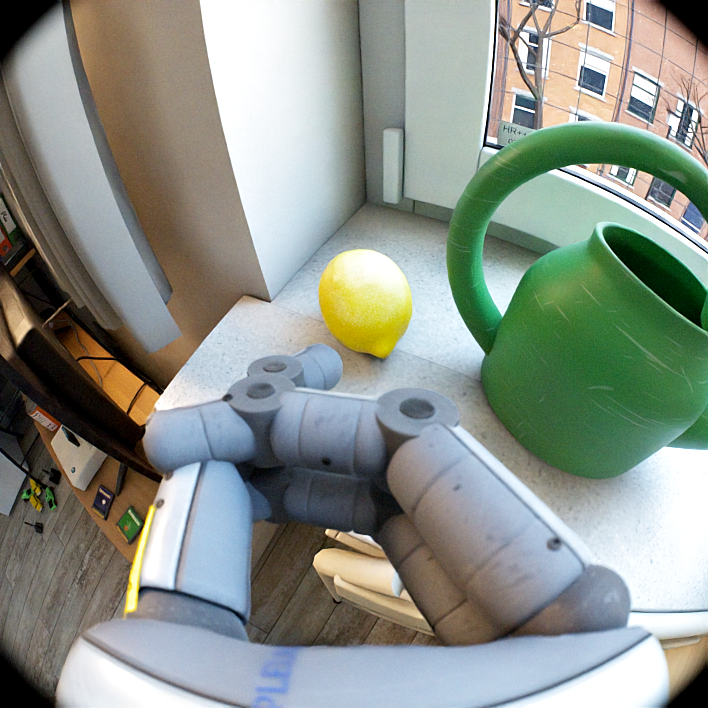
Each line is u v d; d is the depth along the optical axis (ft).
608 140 0.226
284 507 0.247
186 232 0.776
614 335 0.333
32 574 2.079
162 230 0.824
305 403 0.219
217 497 0.178
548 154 0.294
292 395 0.222
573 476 0.535
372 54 0.650
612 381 0.347
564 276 0.394
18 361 0.732
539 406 0.485
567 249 0.416
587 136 0.243
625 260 0.427
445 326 0.771
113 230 0.459
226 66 0.373
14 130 0.228
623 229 0.366
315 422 0.209
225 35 0.320
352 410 0.212
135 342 2.475
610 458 0.431
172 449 0.185
